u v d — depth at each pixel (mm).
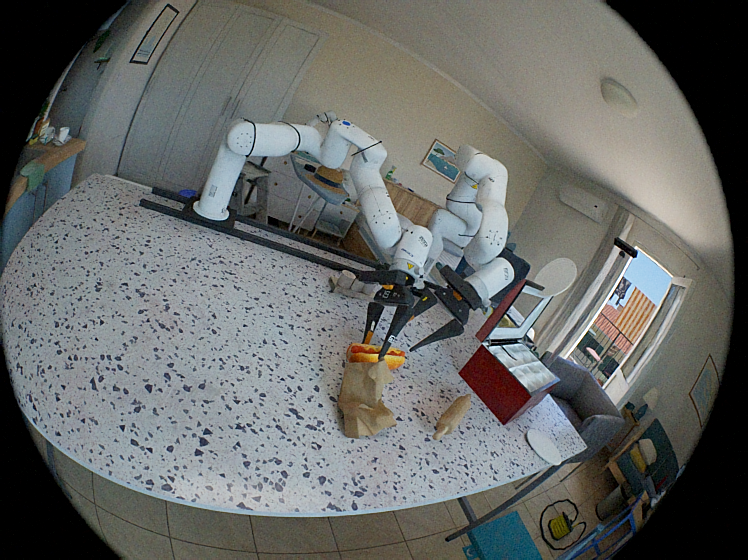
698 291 1898
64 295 388
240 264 837
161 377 422
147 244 676
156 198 890
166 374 433
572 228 3924
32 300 304
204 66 2204
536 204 4606
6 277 231
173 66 2081
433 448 592
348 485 434
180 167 2672
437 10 1774
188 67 2153
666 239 2491
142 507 669
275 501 353
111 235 613
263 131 786
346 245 3874
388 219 773
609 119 1730
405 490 468
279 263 955
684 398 1719
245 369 544
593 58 1128
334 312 875
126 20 1057
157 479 280
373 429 553
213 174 864
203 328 570
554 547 1168
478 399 836
